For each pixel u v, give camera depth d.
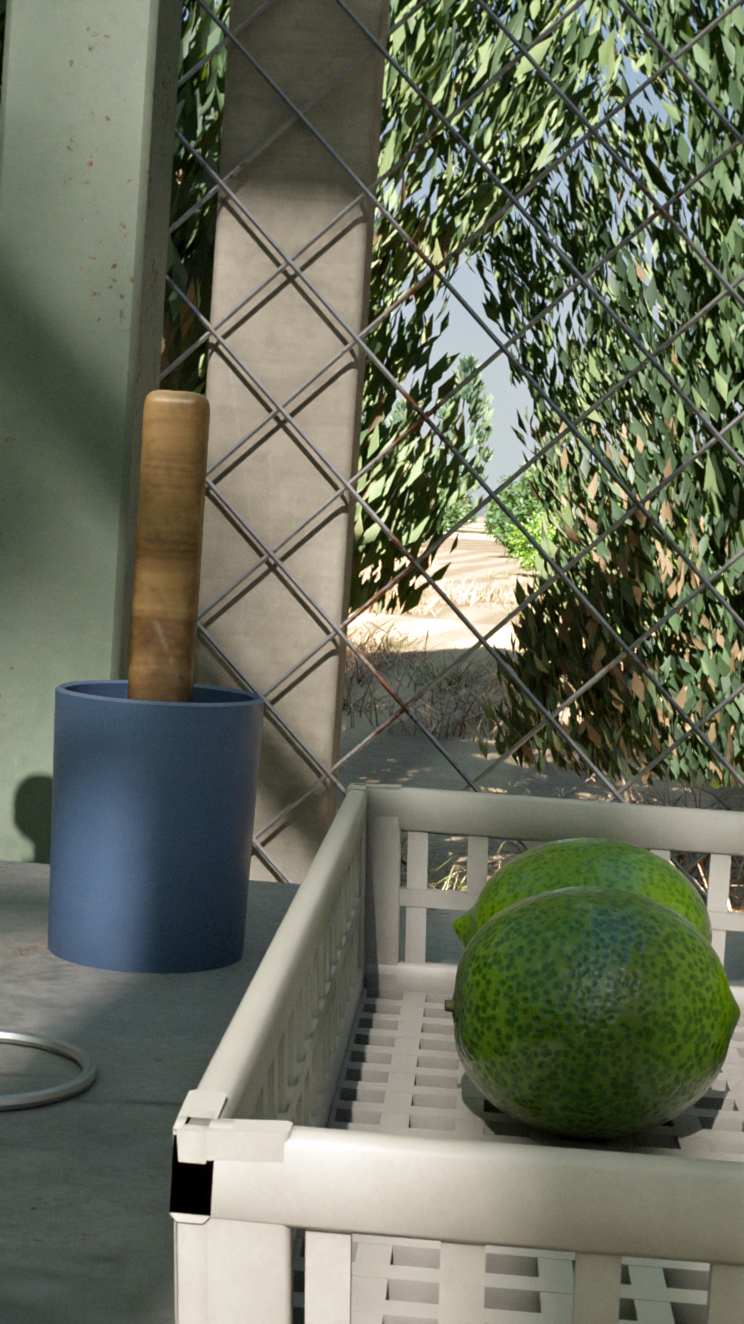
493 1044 0.471
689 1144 0.493
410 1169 0.277
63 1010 0.599
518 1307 0.393
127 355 1.020
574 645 3.690
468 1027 0.478
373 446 3.726
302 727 1.172
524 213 1.128
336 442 1.158
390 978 0.631
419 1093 0.522
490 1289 0.393
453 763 1.154
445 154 3.805
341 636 1.153
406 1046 0.567
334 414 1.157
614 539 3.652
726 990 0.483
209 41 2.889
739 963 0.726
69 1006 0.604
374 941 0.632
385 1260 0.404
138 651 0.670
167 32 1.041
